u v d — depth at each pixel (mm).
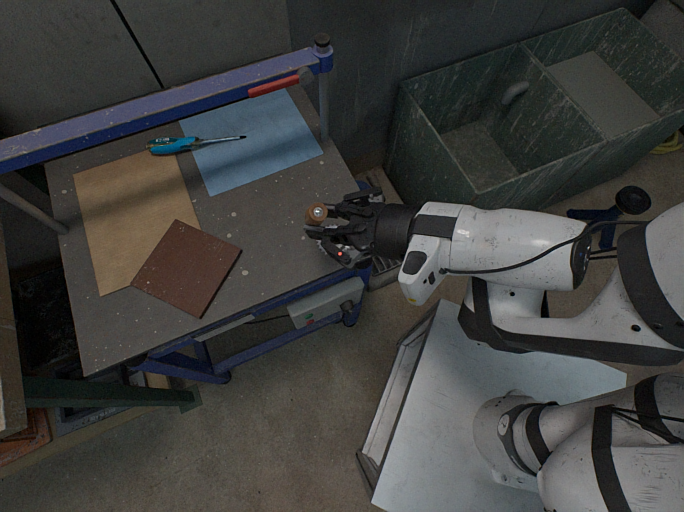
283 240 704
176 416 1269
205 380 1130
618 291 290
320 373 1331
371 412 1284
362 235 480
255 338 1375
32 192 1012
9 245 1146
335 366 1341
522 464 583
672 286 250
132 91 884
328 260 690
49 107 834
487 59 1285
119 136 553
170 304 653
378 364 1346
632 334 285
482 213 399
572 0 1260
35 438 1044
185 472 1205
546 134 1319
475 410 741
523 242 360
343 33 988
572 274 350
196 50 864
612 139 1131
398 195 1625
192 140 759
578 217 1559
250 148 784
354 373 1333
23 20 679
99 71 813
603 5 1355
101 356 617
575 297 1457
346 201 529
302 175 762
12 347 550
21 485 1184
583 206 1618
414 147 1283
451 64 1281
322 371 1334
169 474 1202
